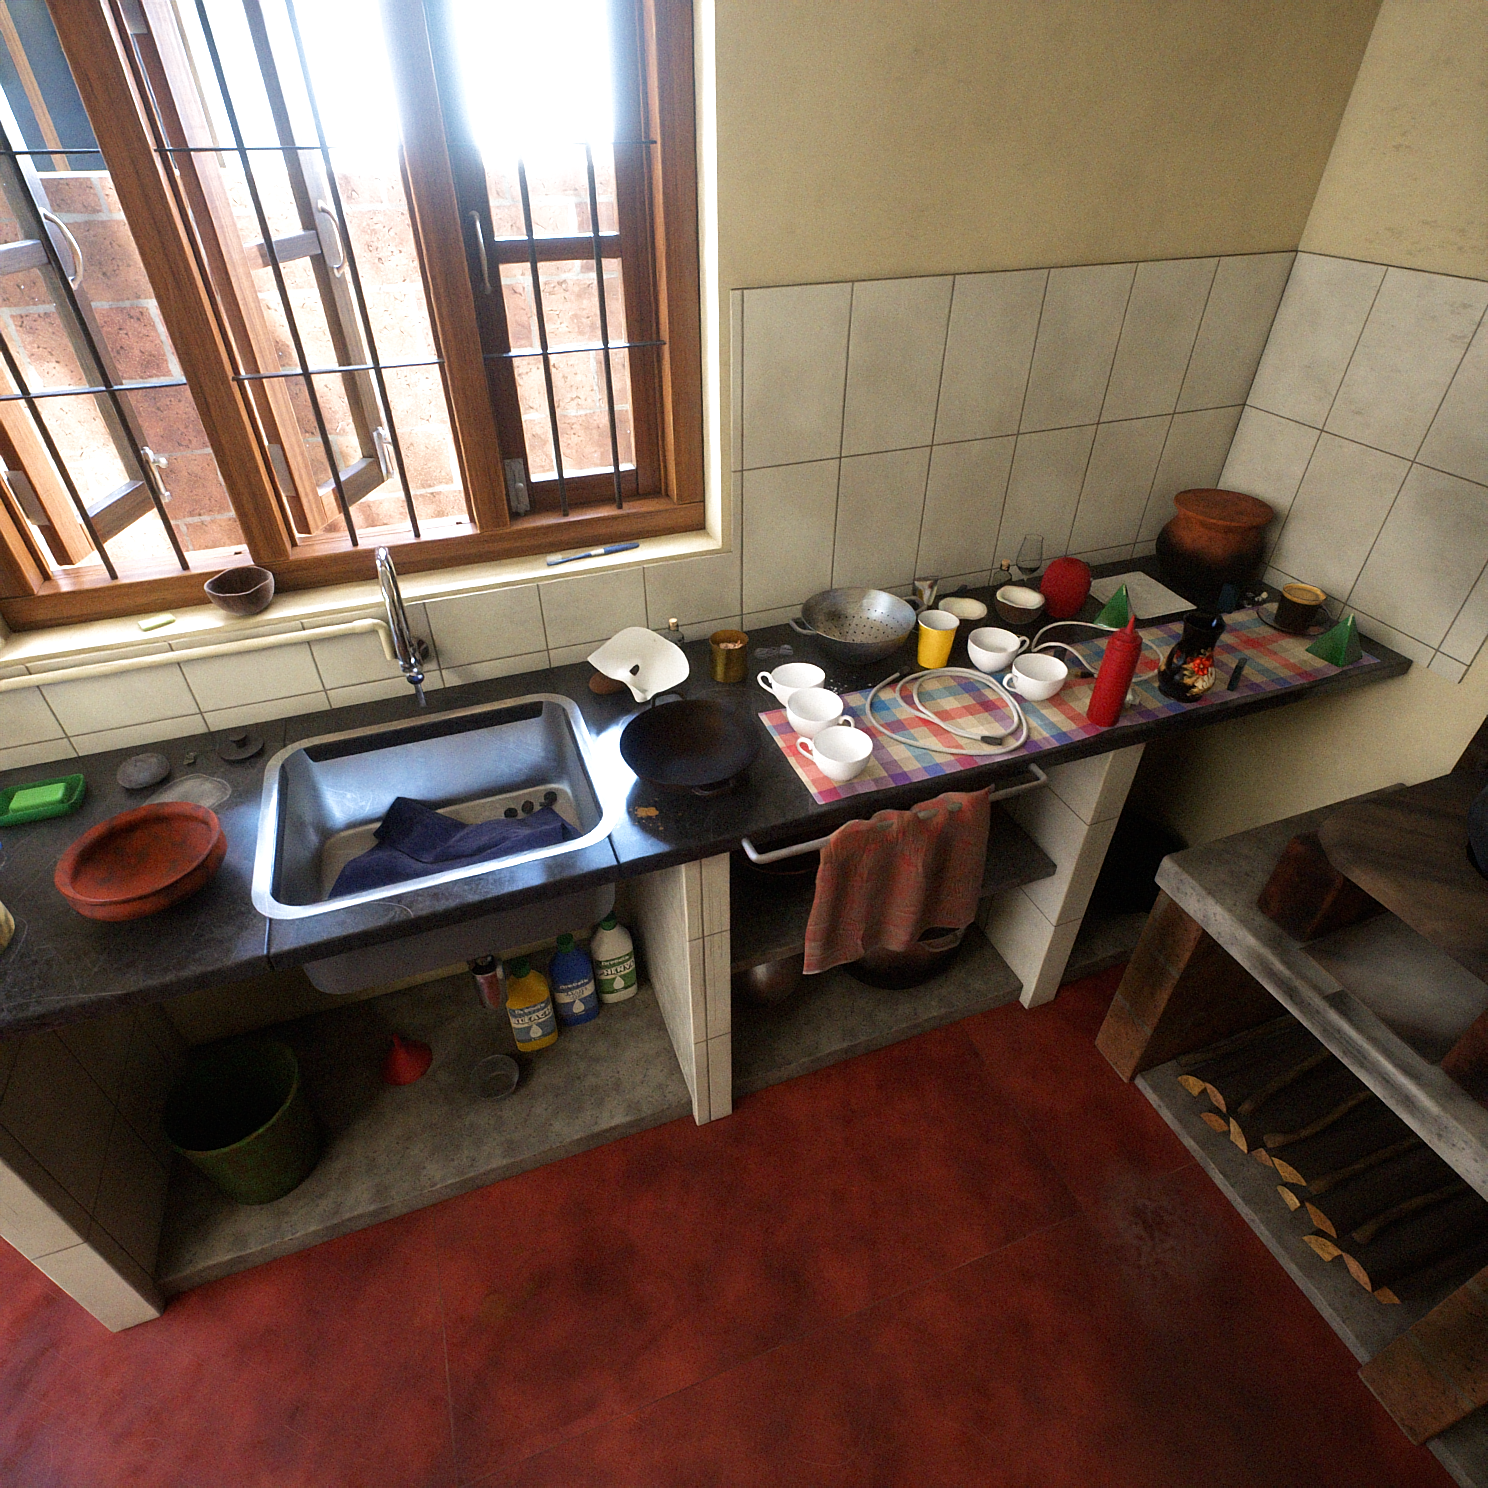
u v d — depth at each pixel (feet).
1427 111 4.860
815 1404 4.699
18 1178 4.039
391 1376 4.804
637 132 4.485
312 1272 5.228
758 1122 5.989
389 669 5.100
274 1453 4.532
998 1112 6.047
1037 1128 5.953
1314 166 5.401
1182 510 6.079
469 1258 5.291
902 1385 4.768
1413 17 4.828
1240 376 6.106
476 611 5.085
